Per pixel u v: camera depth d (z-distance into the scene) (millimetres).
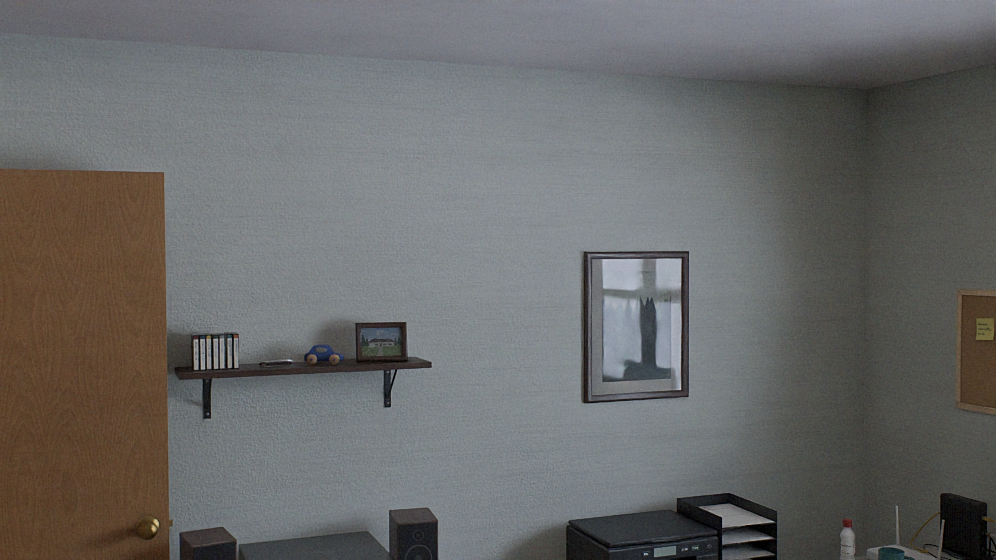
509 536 3778
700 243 4028
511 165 3732
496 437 3746
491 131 3700
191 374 3171
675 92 3965
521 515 3792
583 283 3852
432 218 3631
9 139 3141
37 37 3159
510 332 3752
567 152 3810
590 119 3839
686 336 3997
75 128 3205
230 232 3383
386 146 3562
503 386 3749
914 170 4056
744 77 3976
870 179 4283
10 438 3021
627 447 3942
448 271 3659
